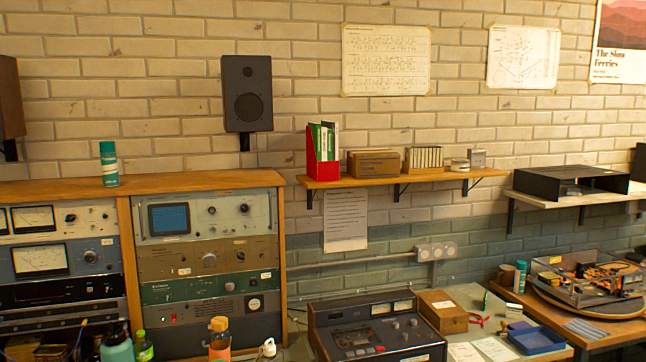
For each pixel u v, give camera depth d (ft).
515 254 7.257
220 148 5.542
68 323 4.485
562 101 6.906
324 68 5.718
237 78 4.677
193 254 4.718
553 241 7.439
